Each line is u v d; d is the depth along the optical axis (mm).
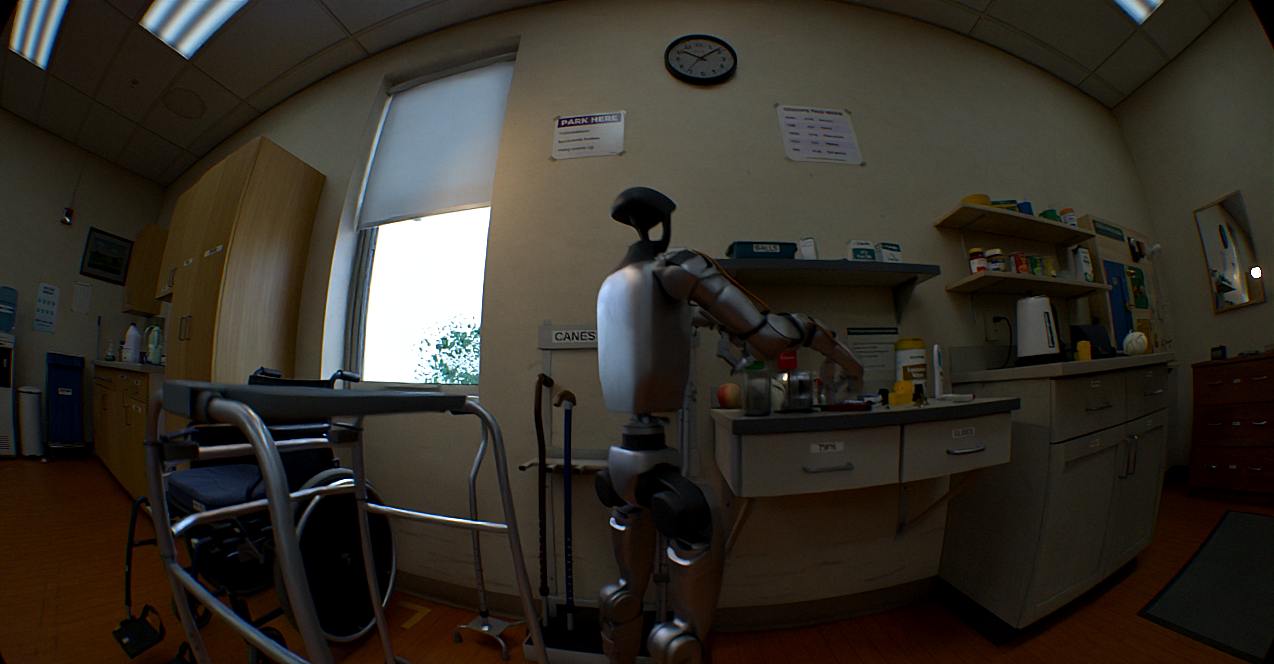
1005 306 1162
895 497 1142
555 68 1477
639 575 838
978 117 1258
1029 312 813
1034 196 1185
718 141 1356
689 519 633
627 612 799
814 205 1292
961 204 1040
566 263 1355
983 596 784
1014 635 627
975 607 804
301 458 873
